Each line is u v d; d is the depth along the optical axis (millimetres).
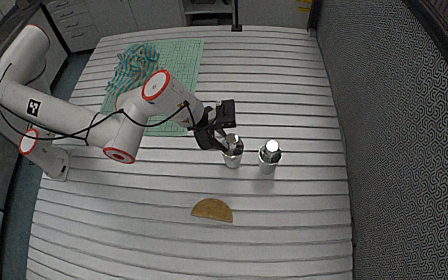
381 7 511
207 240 759
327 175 838
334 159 865
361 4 635
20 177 1672
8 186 1503
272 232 759
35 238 754
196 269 714
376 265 535
